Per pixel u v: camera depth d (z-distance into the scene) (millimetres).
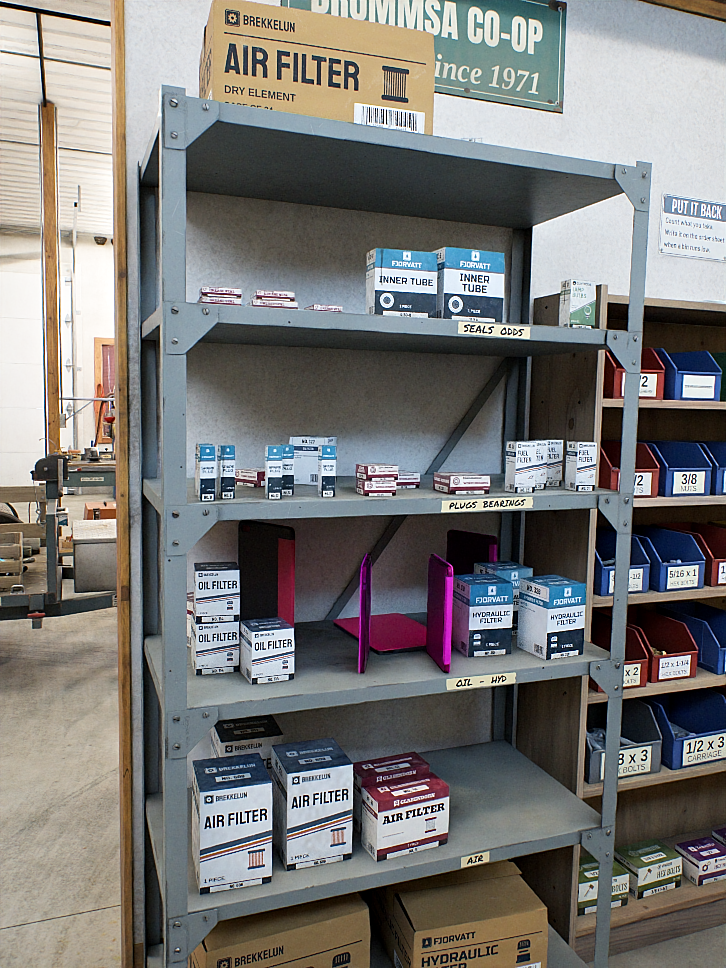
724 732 2020
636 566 1860
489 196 1627
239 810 1388
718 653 1990
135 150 1607
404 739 1970
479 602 1581
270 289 1735
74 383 11013
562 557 1876
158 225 1638
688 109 2083
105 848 2396
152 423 1660
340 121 1292
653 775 1935
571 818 1666
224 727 1635
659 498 1845
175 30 1611
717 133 2125
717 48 2097
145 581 1688
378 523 1885
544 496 1507
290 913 1554
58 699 3571
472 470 1961
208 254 1680
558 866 1913
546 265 1978
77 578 3854
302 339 1542
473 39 1842
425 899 1686
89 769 2903
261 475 1527
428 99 1411
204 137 1300
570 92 1952
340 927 1548
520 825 1634
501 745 2018
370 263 1404
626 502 1567
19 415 10757
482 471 1972
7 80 5678
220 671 1464
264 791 1400
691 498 1877
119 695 1785
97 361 11084
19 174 8135
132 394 1653
